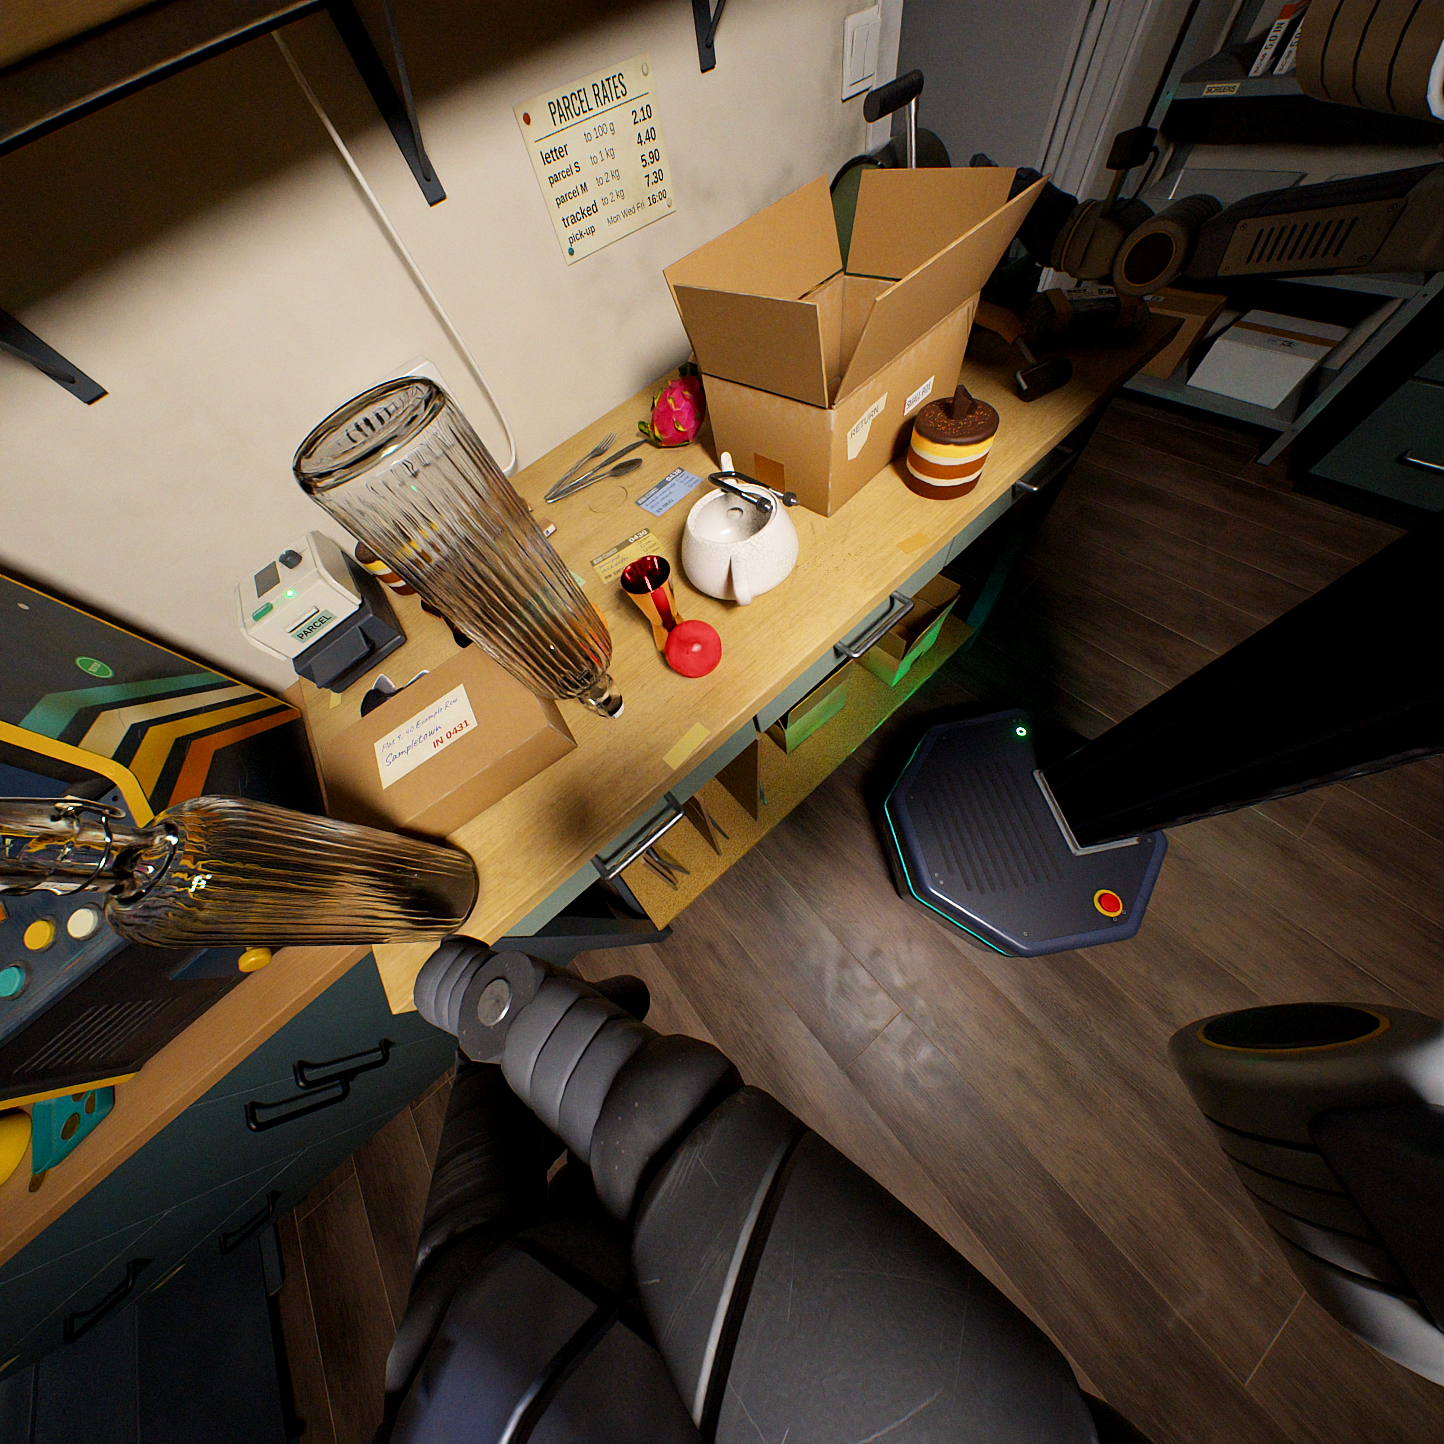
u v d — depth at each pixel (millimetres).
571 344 660
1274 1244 669
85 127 319
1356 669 357
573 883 502
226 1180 629
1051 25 981
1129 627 1229
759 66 569
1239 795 483
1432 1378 111
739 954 1073
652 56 500
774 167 667
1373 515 1204
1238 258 354
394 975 374
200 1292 805
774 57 572
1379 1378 584
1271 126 1148
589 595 539
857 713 1150
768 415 461
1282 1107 140
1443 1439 548
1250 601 1183
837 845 1141
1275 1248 667
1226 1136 157
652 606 399
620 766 422
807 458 466
